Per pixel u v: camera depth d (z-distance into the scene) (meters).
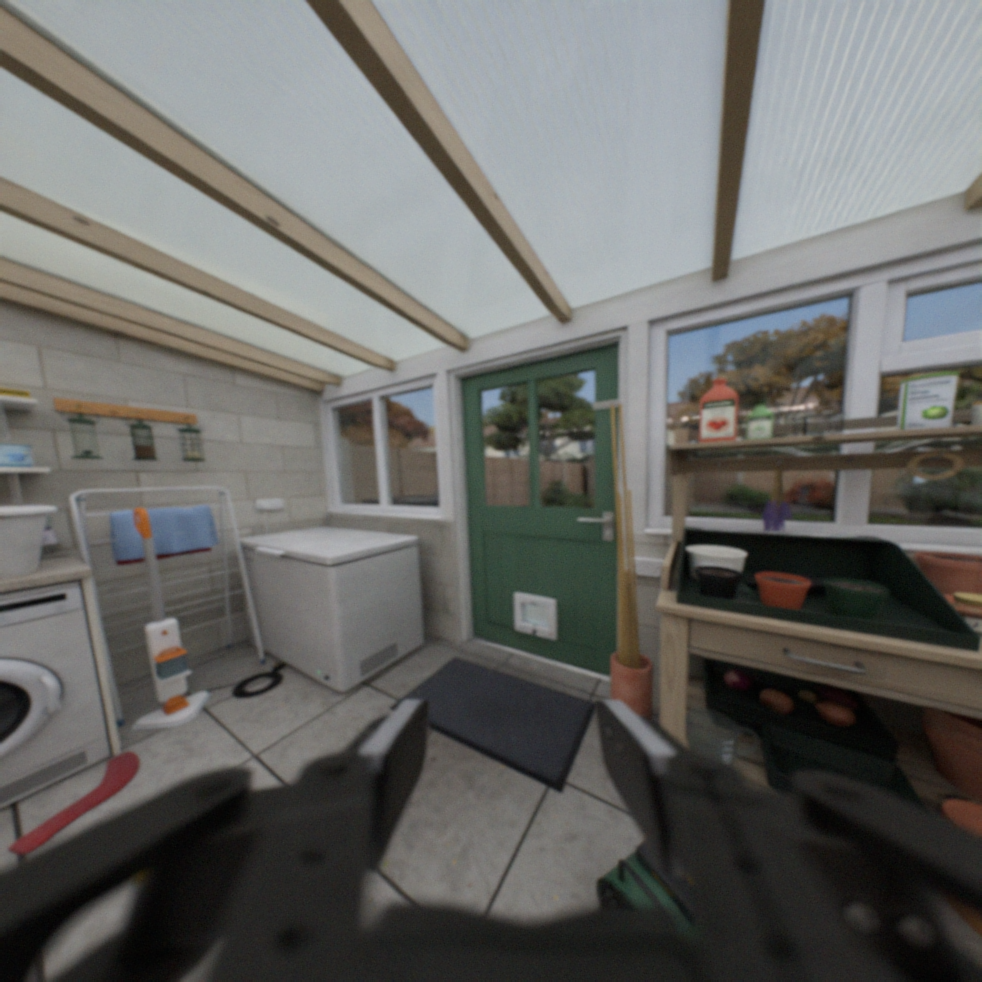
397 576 1.658
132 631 1.591
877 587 0.663
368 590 1.513
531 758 1.099
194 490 1.772
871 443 0.974
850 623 0.610
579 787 1.002
